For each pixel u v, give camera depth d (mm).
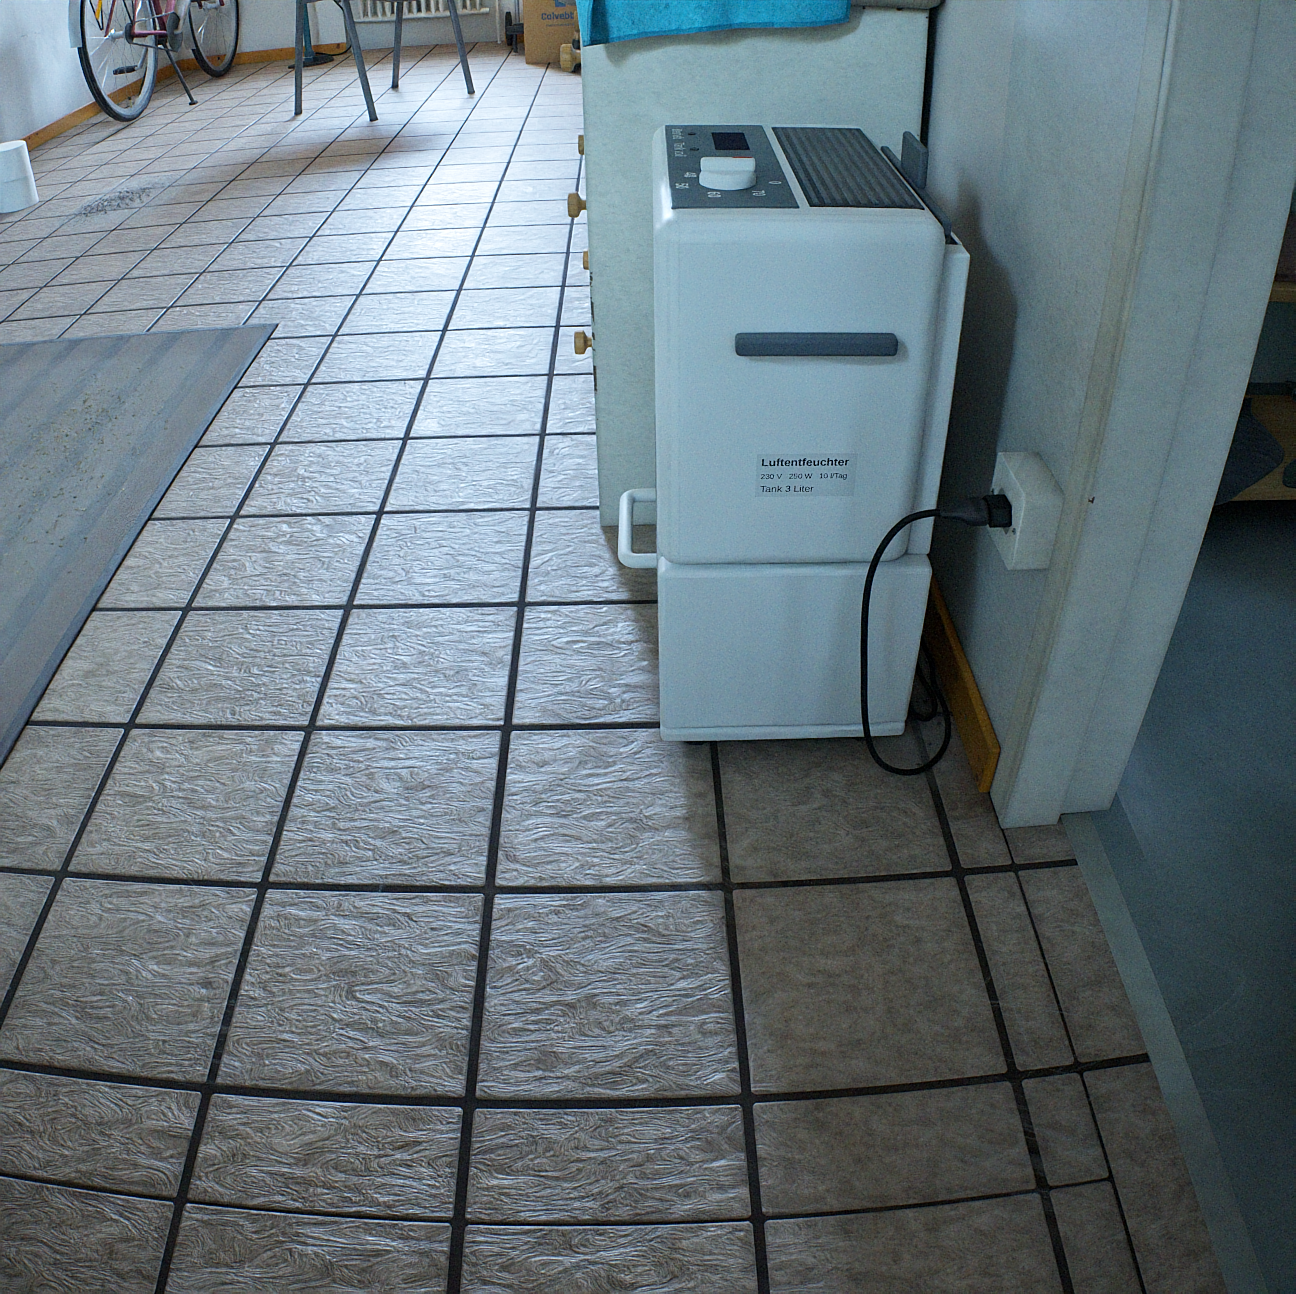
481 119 3458
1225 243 650
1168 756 1012
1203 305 662
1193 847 913
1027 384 872
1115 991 792
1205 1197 635
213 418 1644
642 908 885
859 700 992
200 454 1553
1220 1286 577
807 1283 612
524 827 961
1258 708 1063
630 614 1224
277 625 1209
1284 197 631
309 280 2171
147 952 829
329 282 2155
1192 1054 736
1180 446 737
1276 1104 689
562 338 1877
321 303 2055
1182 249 640
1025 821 941
